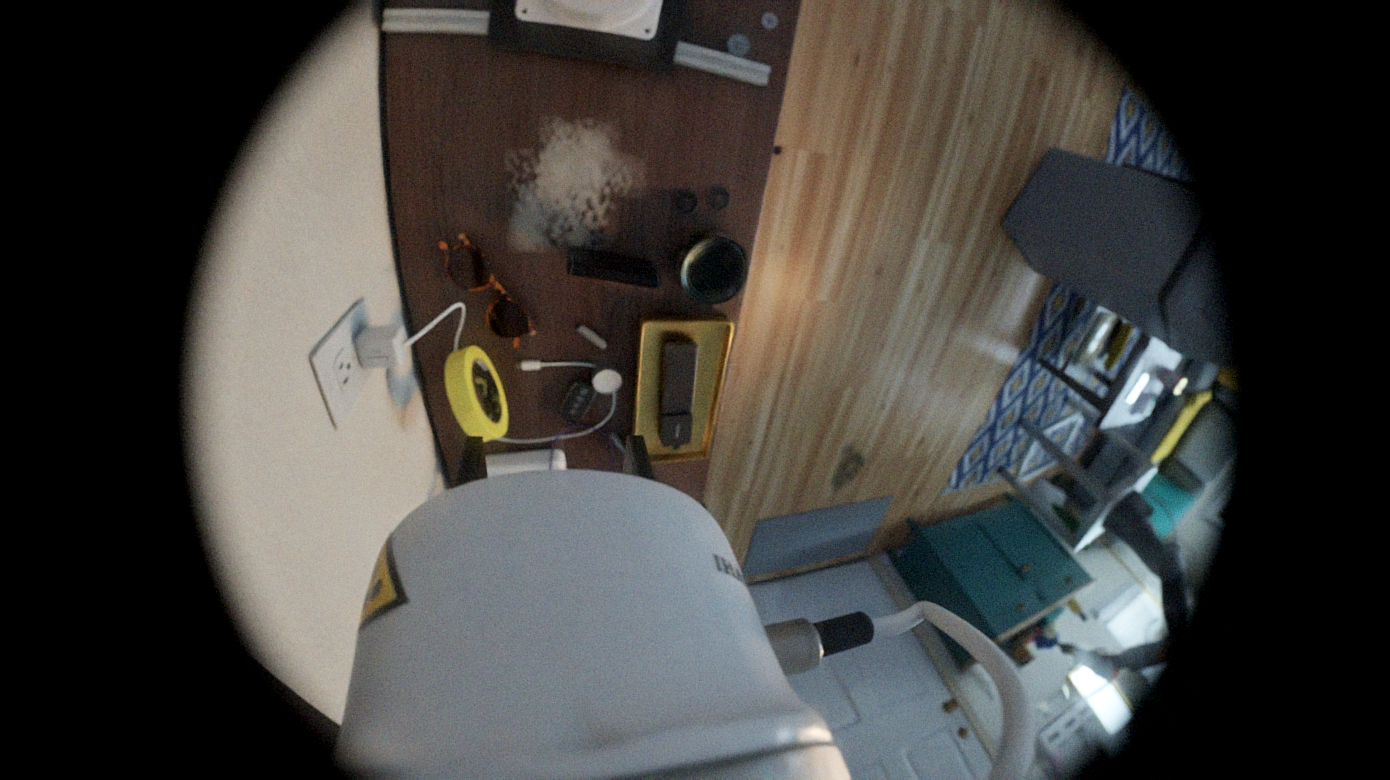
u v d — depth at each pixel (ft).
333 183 0.889
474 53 1.076
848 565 7.617
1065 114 3.617
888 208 3.790
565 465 2.062
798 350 4.458
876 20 2.759
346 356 1.002
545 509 0.221
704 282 1.673
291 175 0.695
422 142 1.177
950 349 5.153
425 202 1.287
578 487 0.243
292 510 0.732
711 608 0.210
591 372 1.867
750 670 0.188
